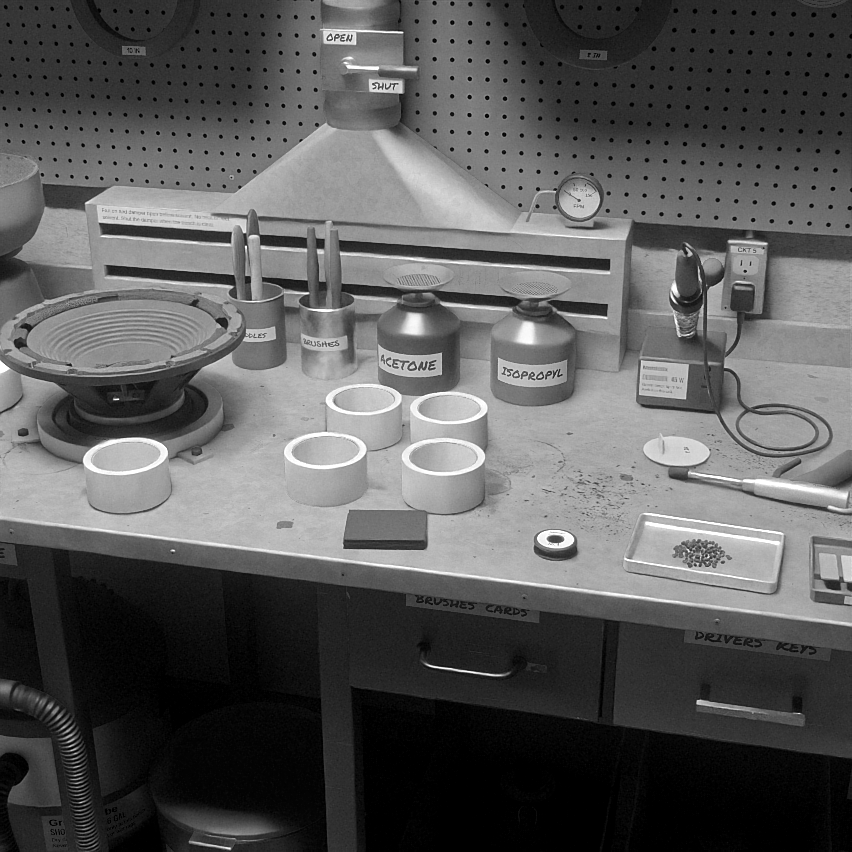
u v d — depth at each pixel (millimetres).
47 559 1651
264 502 1613
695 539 1521
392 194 1911
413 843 1938
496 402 1866
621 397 1878
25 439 1757
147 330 1831
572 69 1896
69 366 1627
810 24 1797
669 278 2019
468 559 1493
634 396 1881
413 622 1541
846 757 1478
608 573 1465
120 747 2149
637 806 1977
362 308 1999
